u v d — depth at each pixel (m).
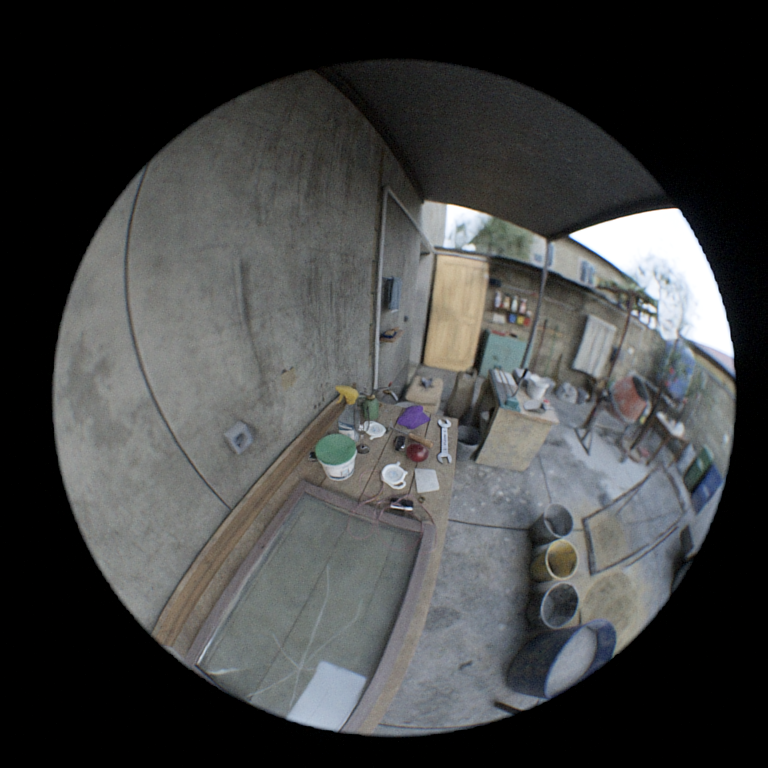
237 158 0.123
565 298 2.571
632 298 1.168
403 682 0.286
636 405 1.255
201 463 0.334
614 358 1.707
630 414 1.351
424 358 4.104
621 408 1.458
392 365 1.943
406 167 0.850
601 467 1.617
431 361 3.719
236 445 0.416
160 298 0.171
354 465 0.706
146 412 0.188
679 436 0.860
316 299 0.664
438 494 0.646
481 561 1.019
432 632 0.611
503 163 0.518
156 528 0.164
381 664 0.163
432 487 0.665
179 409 0.271
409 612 0.294
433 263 3.089
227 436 0.397
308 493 0.575
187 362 0.277
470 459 1.867
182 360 0.263
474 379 2.232
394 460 0.773
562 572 0.706
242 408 0.461
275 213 0.339
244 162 0.148
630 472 1.420
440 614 0.718
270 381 0.552
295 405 0.698
